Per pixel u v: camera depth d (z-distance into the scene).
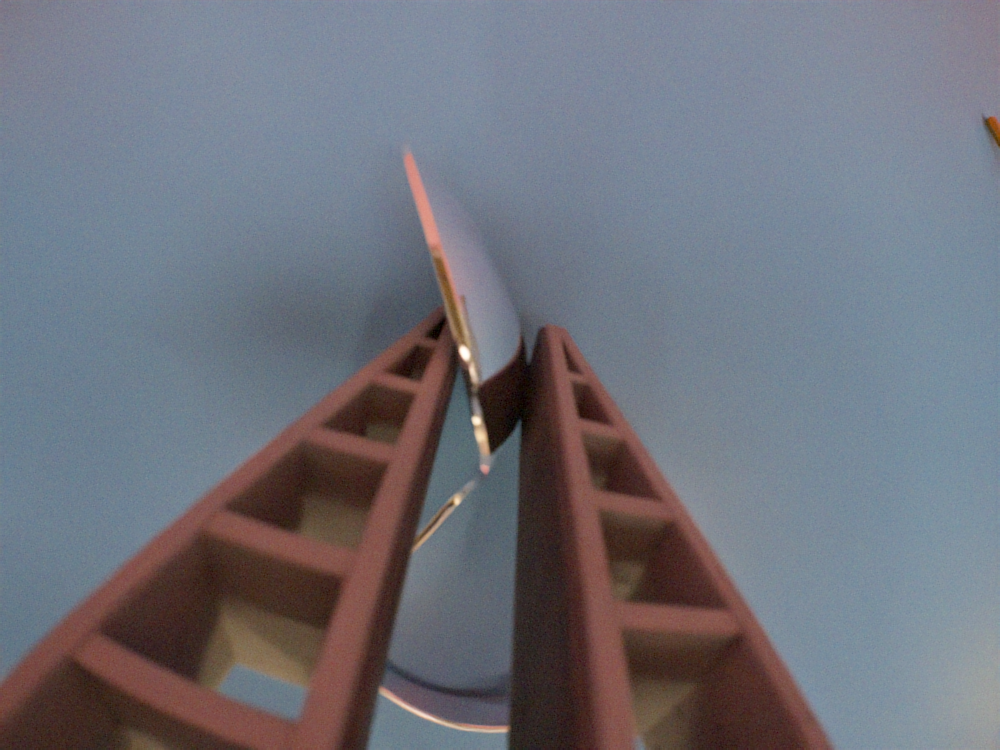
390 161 0.106
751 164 0.110
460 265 0.070
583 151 0.108
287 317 0.105
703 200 0.109
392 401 0.061
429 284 0.106
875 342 0.111
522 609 0.051
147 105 0.103
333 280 0.105
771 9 0.111
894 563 0.112
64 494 0.101
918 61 0.115
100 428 0.102
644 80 0.109
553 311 0.107
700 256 0.109
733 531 0.109
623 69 0.108
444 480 0.106
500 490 0.106
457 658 0.106
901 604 0.112
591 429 0.062
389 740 0.105
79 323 0.102
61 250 0.101
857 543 0.111
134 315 0.103
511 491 0.106
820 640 0.110
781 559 0.109
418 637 0.105
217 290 0.104
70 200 0.101
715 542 0.109
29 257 0.100
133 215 0.103
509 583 0.106
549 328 0.094
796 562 0.110
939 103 0.115
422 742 0.105
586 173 0.108
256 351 0.104
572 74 0.108
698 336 0.109
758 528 0.109
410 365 0.074
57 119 0.101
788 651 0.110
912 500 0.112
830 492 0.110
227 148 0.104
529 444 0.075
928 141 0.114
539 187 0.107
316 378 0.105
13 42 0.098
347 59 0.105
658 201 0.108
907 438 0.112
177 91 0.103
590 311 0.108
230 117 0.104
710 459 0.109
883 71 0.113
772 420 0.109
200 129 0.103
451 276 0.068
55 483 0.101
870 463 0.111
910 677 0.113
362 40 0.106
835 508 0.110
